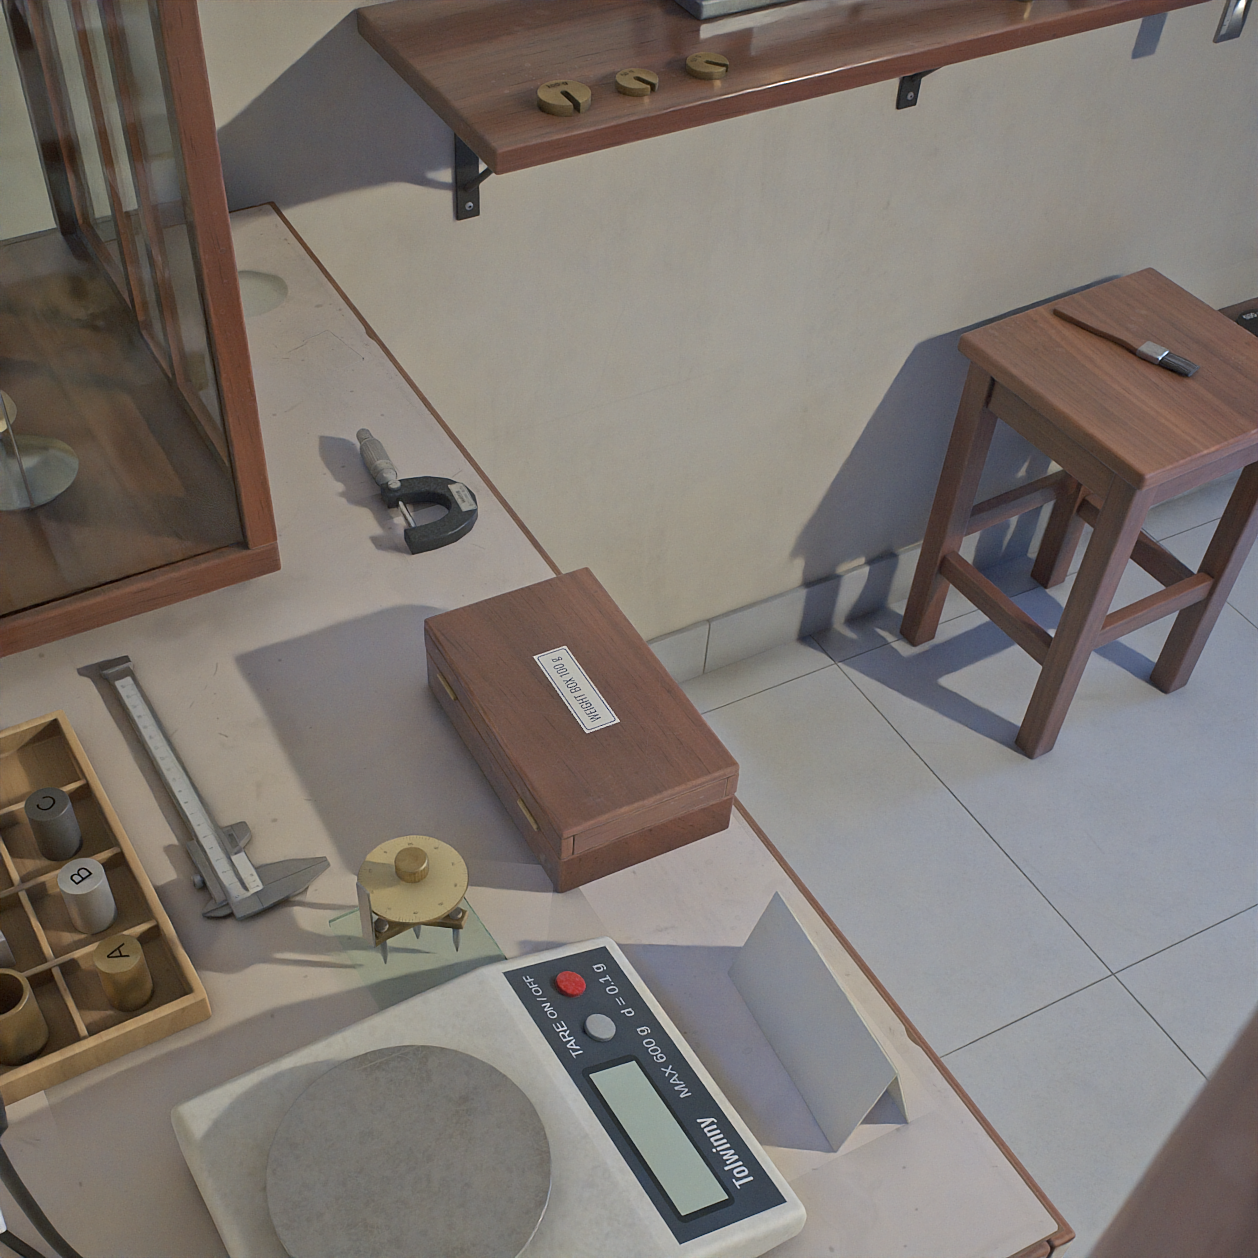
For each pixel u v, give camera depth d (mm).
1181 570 2120
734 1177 748
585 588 983
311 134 1384
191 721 984
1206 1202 172
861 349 1915
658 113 1216
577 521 1894
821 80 1266
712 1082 790
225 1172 727
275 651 1025
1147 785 2104
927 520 2232
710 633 2163
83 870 852
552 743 899
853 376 1943
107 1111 808
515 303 1620
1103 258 2008
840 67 1267
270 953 872
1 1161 579
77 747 939
